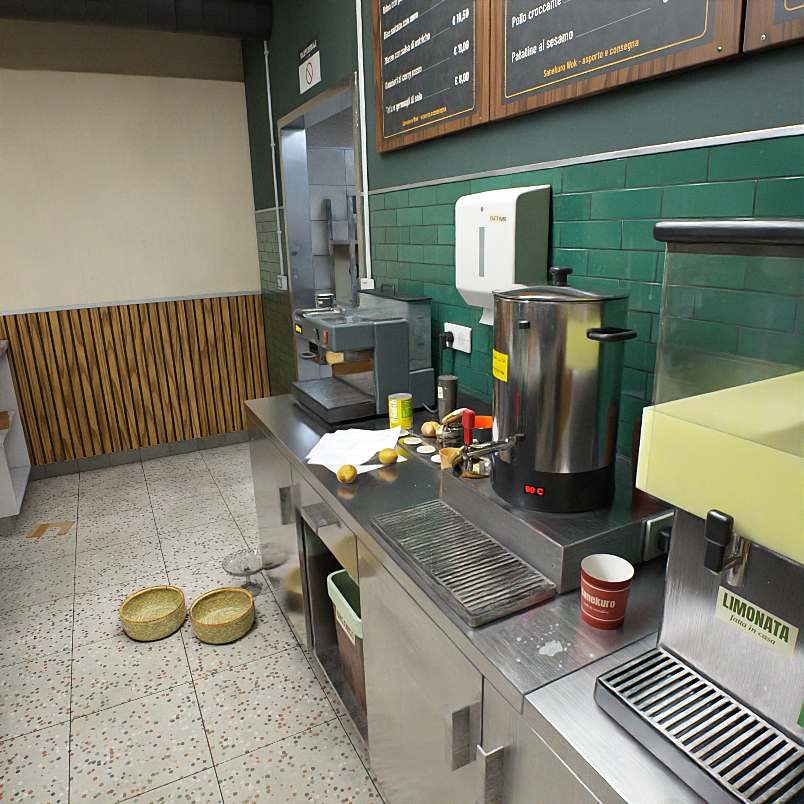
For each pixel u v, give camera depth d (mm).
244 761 1715
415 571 1087
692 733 667
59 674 2071
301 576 1861
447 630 970
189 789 1624
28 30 3197
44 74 3286
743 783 600
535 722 775
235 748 1761
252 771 1681
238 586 2600
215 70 3702
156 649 2202
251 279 4139
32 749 1752
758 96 966
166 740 1791
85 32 3327
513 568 1049
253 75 3589
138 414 3996
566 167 1388
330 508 1458
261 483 2185
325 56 2559
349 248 3974
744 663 699
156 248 3803
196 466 3970
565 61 1293
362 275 2544
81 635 2283
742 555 615
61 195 3479
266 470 2069
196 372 4112
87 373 3784
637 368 1294
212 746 1769
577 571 1013
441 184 1886
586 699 780
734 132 1014
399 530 1195
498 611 944
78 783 1638
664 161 1148
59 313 3625
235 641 2243
